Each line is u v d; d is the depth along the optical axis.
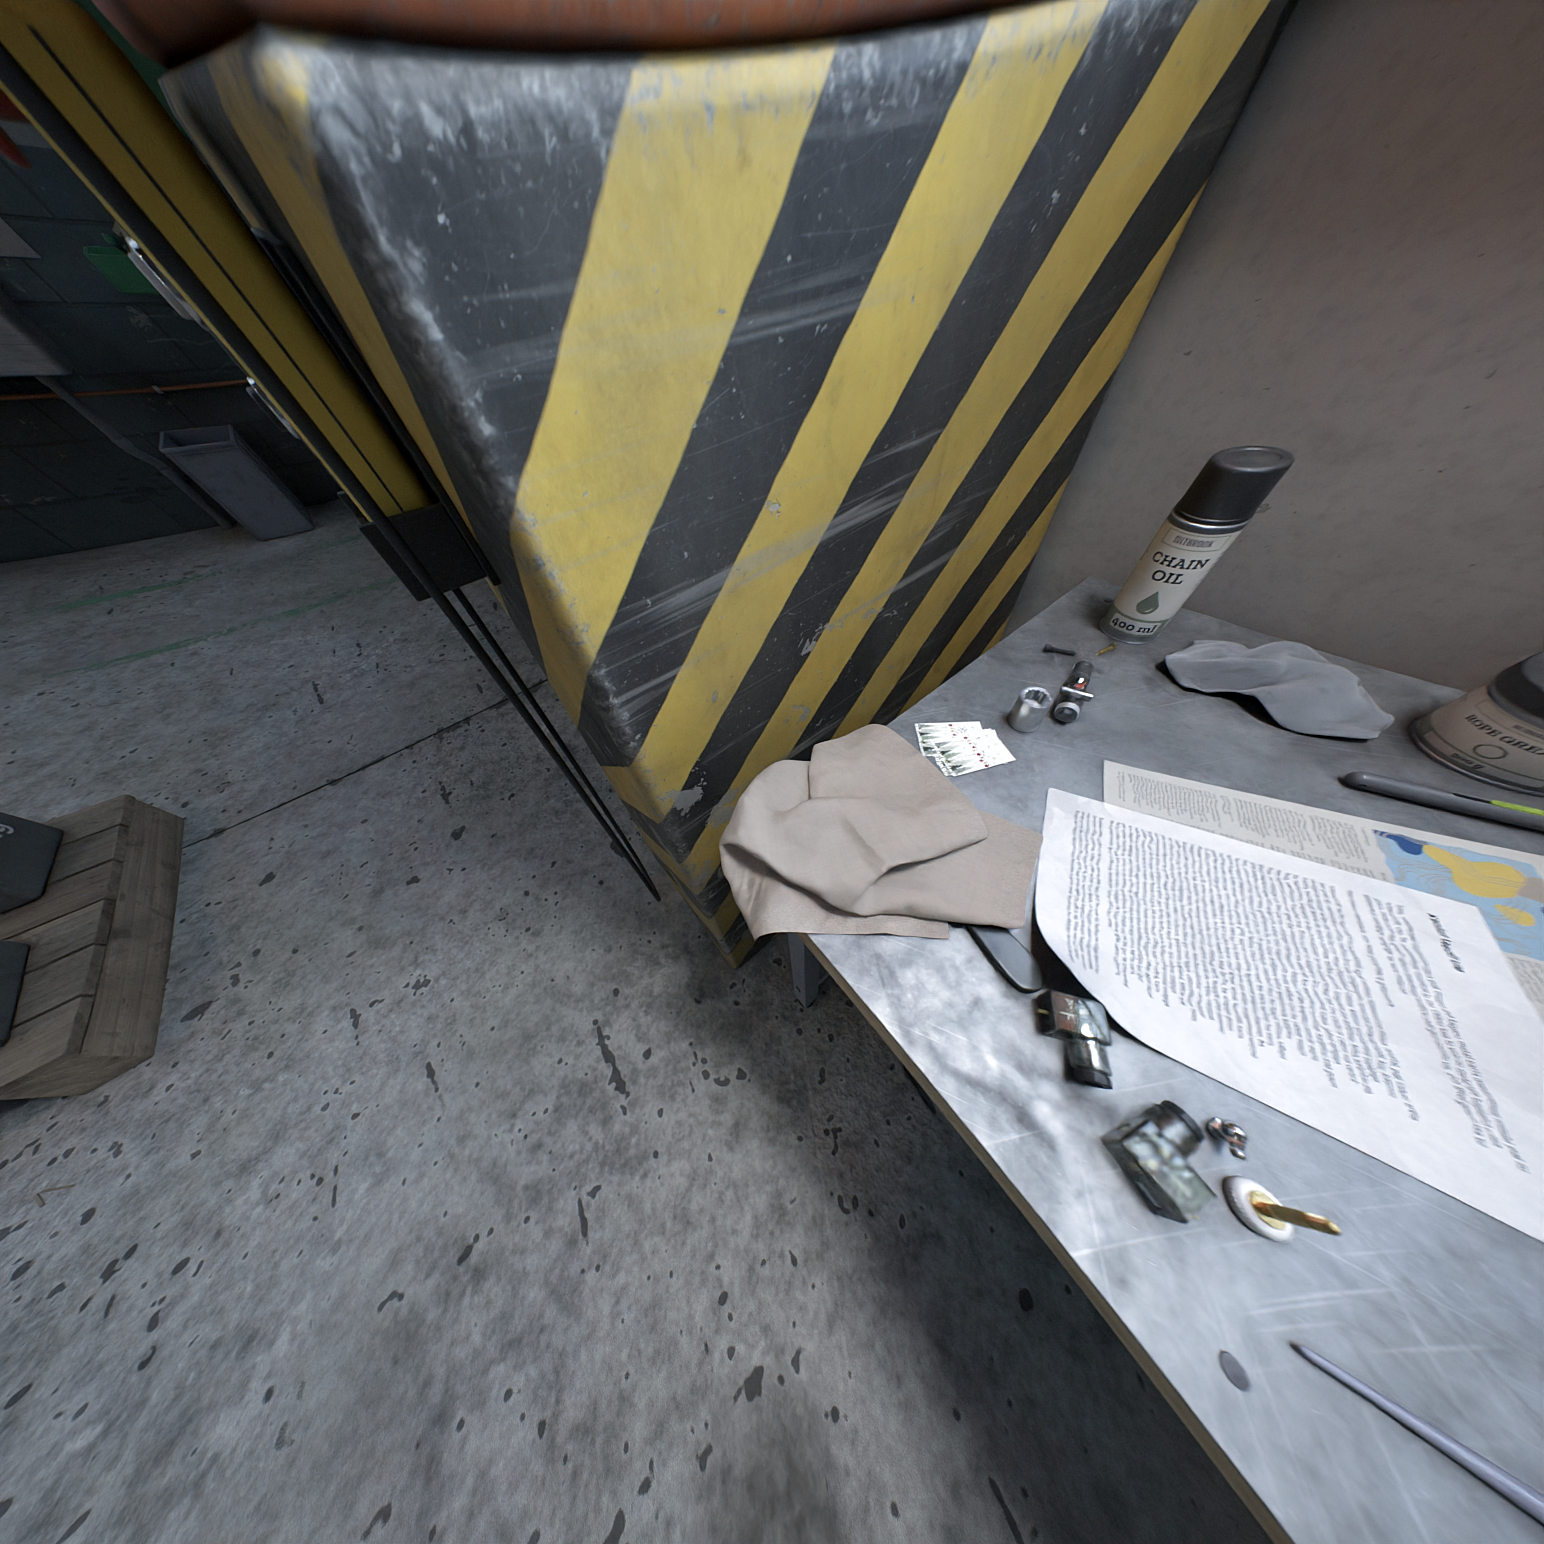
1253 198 0.508
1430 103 0.445
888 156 0.303
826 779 0.506
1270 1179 0.315
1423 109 0.447
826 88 0.267
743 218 0.270
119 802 1.450
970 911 0.402
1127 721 0.543
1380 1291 0.292
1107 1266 0.295
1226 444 0.586
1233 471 0.478
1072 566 0.775
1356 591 0.575
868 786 0.503
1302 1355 0.280
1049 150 0.374
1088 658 0.613
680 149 0.241
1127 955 0.390
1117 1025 0.363
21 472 2.561
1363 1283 0.294
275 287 0.332
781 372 0.331
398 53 0.193
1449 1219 0.308
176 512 2.832
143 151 0.295
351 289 0.243
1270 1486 0.261
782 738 0.623
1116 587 0.701
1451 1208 0.311
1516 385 0.467
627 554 0.335
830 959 0.404
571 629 0.344
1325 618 0.602
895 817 0.450
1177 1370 0.276
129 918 1.277
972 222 0.363
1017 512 0.667
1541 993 0.371
